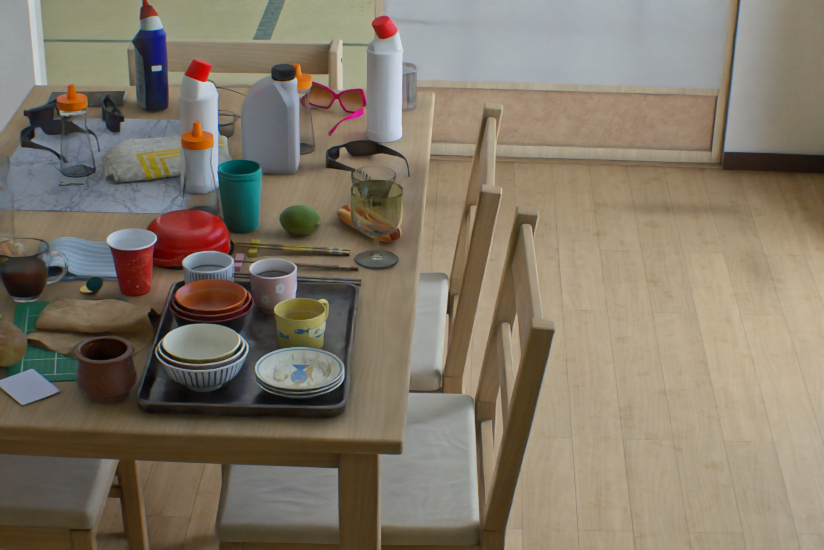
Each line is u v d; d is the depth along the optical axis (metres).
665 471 3.582
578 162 5.074
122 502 3.284
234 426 2.436
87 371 2.457
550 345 2.477
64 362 2.589
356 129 3.463
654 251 4.543
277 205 3.124
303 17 6.294
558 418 3.773
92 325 2.652
